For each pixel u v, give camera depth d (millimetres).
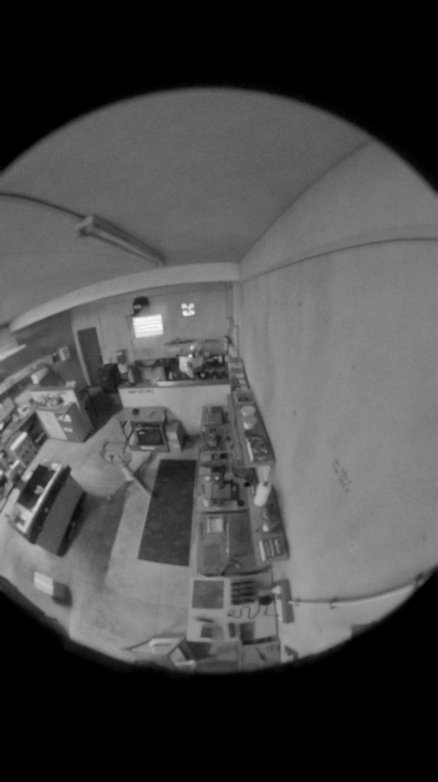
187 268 2052
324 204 299
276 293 932
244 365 2337
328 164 152
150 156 192
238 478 1709
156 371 5287
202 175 327
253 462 1099
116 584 922
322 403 564
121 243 736
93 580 866
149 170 259
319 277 484
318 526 460
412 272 138
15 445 1245
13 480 1060
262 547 668
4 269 412
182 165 261
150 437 3087
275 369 1097
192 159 235
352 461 371
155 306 4456
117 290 2150
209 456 2017
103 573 1014
